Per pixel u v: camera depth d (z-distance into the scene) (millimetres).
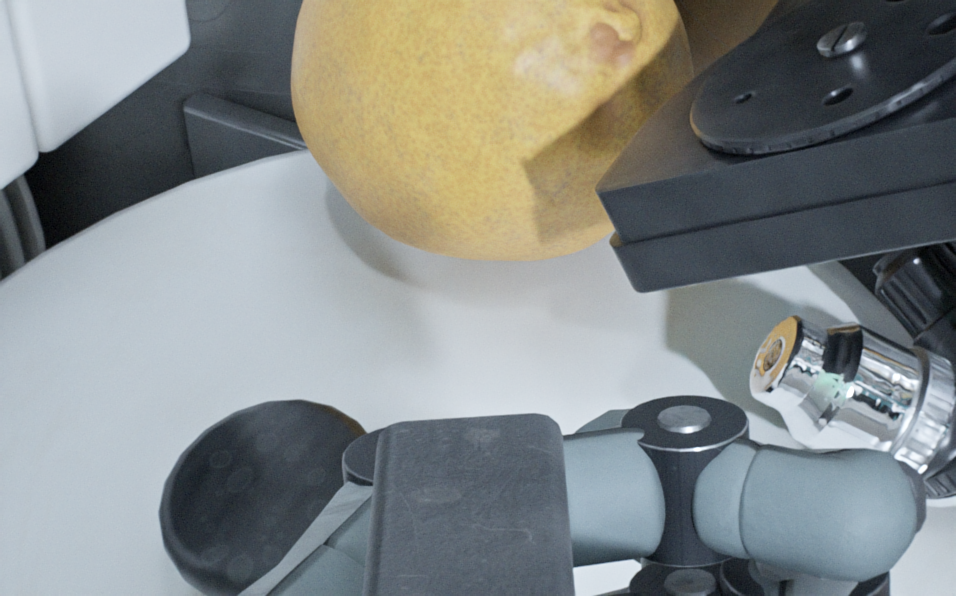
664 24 418
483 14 408
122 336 476
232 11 542
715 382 439
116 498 442
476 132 411
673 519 231
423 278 468
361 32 422
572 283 461
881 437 391
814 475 223
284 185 504
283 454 402
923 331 421
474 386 443
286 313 467
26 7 477
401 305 462
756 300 455
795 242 353
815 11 380
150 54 516
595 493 228
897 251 422
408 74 414
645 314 453
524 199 419
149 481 443
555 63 407
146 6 510
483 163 414
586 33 406
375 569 151
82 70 498
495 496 159
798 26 378
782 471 225
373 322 460
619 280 461
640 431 232
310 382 451
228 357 461
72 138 606
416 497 160
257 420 409
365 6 423
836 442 393
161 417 454
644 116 417
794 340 390
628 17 406
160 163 591
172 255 493
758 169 348
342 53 427
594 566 411
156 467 445
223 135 557
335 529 218
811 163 343
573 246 440
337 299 467
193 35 555
